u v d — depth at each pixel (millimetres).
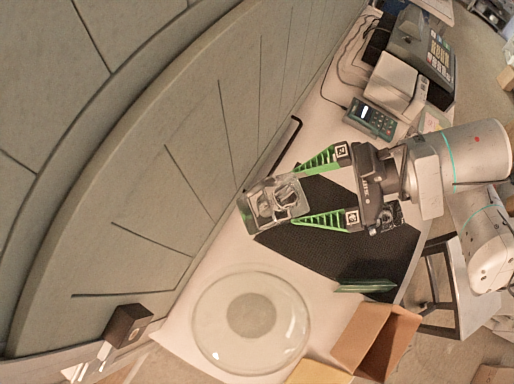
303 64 605
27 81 108
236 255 709
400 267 686
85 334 266
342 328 640
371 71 913
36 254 172
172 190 344
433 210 315
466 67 2182
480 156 270
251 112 464
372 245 709
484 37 2525
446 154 299
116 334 316
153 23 181
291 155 797
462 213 320
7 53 82
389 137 770
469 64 2210
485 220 265
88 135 184
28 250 161
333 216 412
